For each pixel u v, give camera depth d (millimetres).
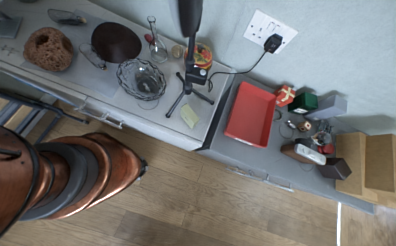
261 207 1237
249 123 525
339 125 627
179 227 1062
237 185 1242
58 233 907
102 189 628
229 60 560
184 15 98
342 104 481
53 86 416
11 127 660
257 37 423
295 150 455
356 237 1362
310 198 1364
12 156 290
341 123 633
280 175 500
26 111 692
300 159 501
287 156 527
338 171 473
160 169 1139
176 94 494
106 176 638
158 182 1111
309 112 567
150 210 1050
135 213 1025
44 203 465
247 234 1154
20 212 311
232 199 1201
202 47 433
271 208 1254
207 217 1122
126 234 981
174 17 102
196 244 1057
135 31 524
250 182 1275
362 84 451
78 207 585
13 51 416
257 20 379
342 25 330
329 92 529
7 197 275
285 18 358
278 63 491
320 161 456
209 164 1236
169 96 486
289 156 522
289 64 479
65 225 924
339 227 1347
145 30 535
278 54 459
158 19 500
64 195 501
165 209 1073
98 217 972
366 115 571
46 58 371
